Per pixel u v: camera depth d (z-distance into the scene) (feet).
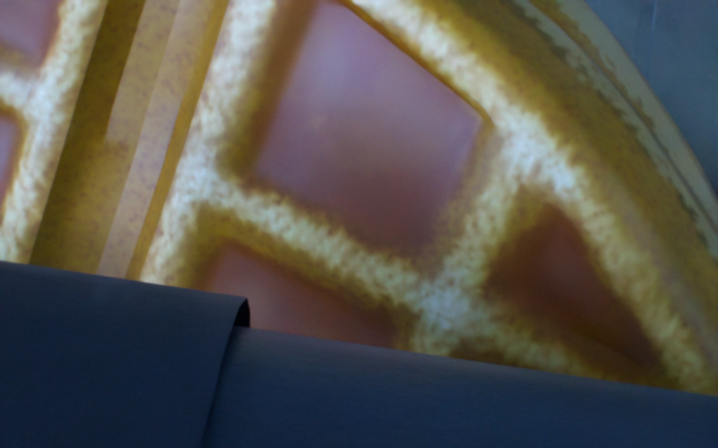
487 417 0.169
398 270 0.433
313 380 0.172
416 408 0.168
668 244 0.408
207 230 0.454
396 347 0.443
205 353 0.165
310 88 0.432
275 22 0.426
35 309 0.170
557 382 0.188
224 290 0.462
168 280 0.462
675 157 0.482
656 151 0.426
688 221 0.421
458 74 0.410
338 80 0.428
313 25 0.426
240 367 0.173
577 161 0.405
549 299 0.423
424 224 0.429
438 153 0.423
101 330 0.166
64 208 0.476
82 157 0.470
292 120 0.436
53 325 0.166
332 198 0.438
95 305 0.175
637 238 0.405
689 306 0.406
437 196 0.426
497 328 0.426
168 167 0.461
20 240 0.476
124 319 0.171
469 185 0.419
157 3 0.450
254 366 0.174
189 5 0.447
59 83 0.455
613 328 0.417
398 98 0.423
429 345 0.435
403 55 0.419
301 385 0.170
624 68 0.484
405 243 0.433
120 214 0.477
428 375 0.181
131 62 0.459
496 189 0.414
